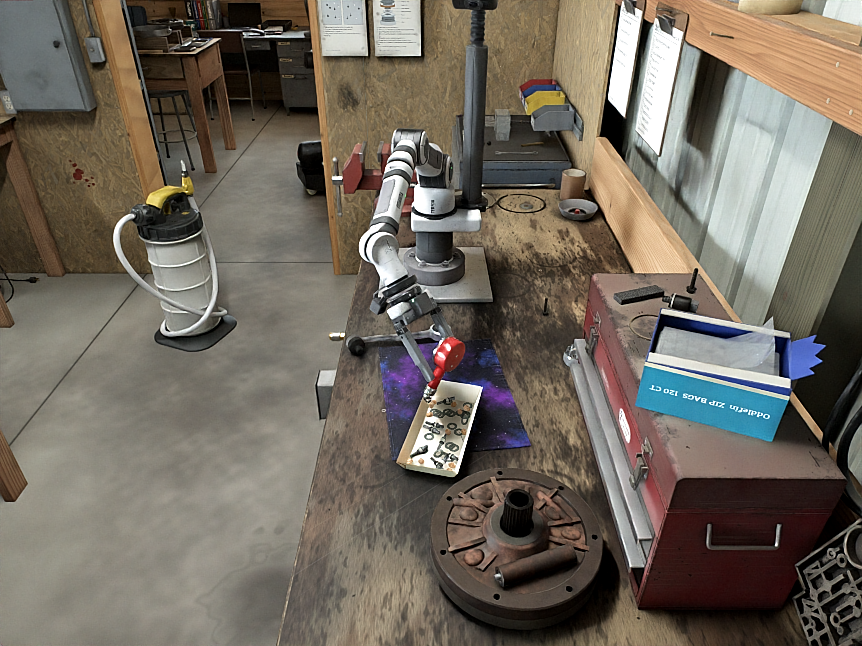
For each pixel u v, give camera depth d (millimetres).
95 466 2413
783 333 877
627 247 1838
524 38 2975
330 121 3194
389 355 1450
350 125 3204
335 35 2940
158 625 1878
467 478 1053
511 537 935
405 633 896
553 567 900
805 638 890
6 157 3269
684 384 838
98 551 2094
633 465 950
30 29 2874
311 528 1048
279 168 5177
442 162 1522
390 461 1175
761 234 1349
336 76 3075
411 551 1010
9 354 3018
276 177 5004
